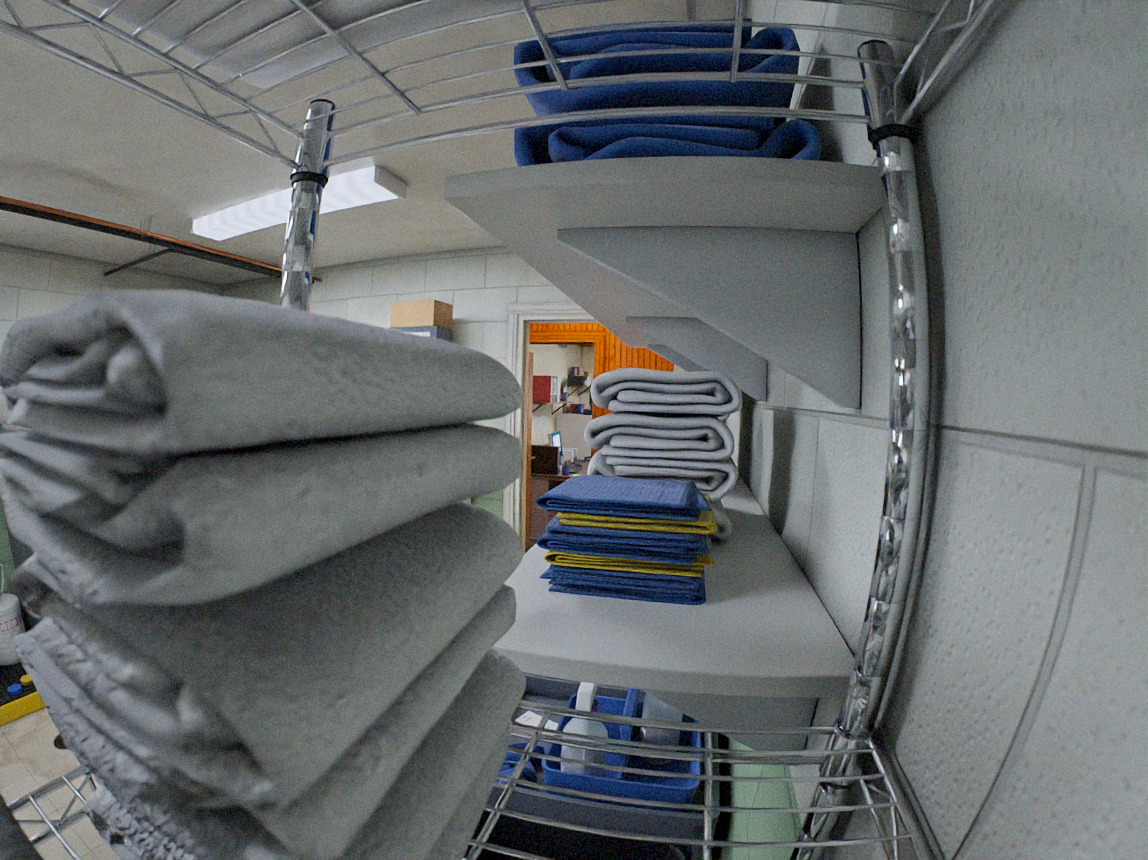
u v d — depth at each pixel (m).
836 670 0.295
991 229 0.165
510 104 1.214
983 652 0.156
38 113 0.711
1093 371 0.107
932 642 0.205
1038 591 0.127
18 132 0.739
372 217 2.113
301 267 0.319
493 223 0.401
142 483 0.081
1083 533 0.107
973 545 0.182
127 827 0.089
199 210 1.736
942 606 0.202
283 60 0.230
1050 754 0.094
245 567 0.074
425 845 0.123
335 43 0.221
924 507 0.240
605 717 0.283
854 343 0.361
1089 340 0.108
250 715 0.076
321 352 0.106
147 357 0.077
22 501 0.102
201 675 0.076
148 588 0.068
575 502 0.454
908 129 0.213
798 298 0.370
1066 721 0.092
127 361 0.075
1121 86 0.067
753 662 0.320
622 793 0.678
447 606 0.154
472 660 0.173
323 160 0.317
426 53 0.951
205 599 0.079
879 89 0.215
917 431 0.225
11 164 0.871
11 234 1.388
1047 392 0.134
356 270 2.915
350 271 2.927
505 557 0.212
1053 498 0.127
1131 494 0.086
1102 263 0.097
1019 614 0.137
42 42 0.104
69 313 0.080
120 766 0.076
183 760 0.076
